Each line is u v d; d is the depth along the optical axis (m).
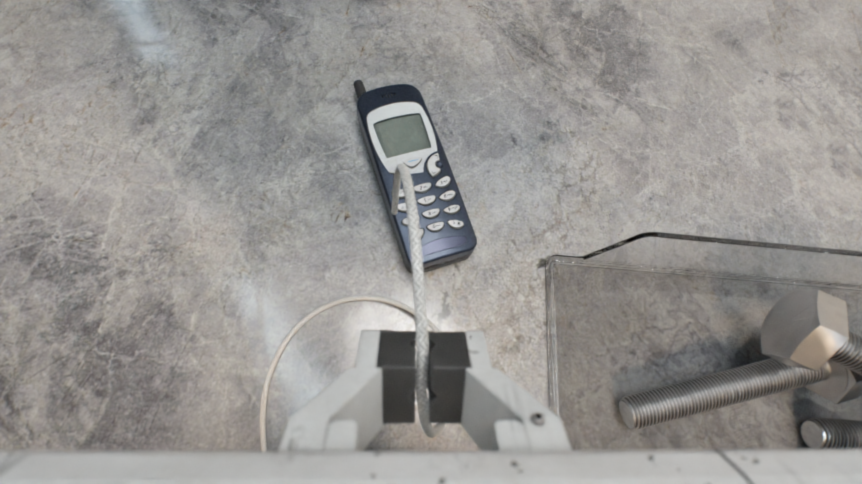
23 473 0.068
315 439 0.085
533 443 0.086
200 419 0.241
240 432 0.240
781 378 0.247
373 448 0.243
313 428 0.087
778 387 0.248
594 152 0.322
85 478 0.067
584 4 0.373
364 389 0.101
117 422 0.237
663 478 0.071
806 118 0.351
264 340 0.258
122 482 0.067
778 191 0.324
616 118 0.335
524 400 0.096
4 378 0.240
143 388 0.244
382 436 0.246
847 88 0.366
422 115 0.290
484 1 0.365
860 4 0.404
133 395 0.242
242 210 0.284
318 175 0.297
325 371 0.255
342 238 0.283
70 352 0.247
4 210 0.271
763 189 0.324
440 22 0.353
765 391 0.247
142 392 0.243
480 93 0.332
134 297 0.260
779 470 0.073
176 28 0.329
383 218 0.291
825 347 0.219
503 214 0.299
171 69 0.316
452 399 0.111
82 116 0.298
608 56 0.355
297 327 0.259
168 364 0.249
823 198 0.326
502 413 0.097
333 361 0.257
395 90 0.294
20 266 0.261
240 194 0.288
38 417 0.235
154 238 0.273
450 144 0.314
